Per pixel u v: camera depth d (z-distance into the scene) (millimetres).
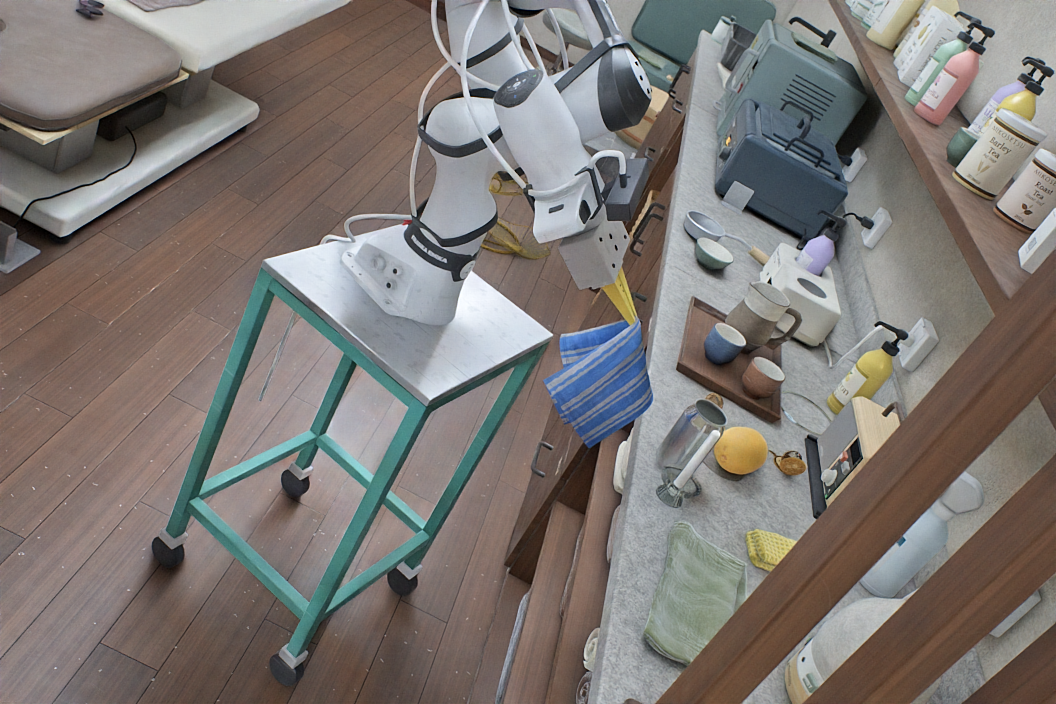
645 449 1482
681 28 5843
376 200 3657
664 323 1857
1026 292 647
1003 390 636
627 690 1081
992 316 1732
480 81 1306
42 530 1930
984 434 653
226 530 1867
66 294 2498
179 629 1893
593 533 1713
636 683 1095
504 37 1487
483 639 2213
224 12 2899
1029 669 785
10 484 1981
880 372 1813
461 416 2836
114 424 2228
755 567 1369
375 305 1639
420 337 1624
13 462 2025
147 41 2535
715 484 1492
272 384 2578
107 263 2668
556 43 6122
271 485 2295
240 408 2452
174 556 1957
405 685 2023
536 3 1322
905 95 2111
